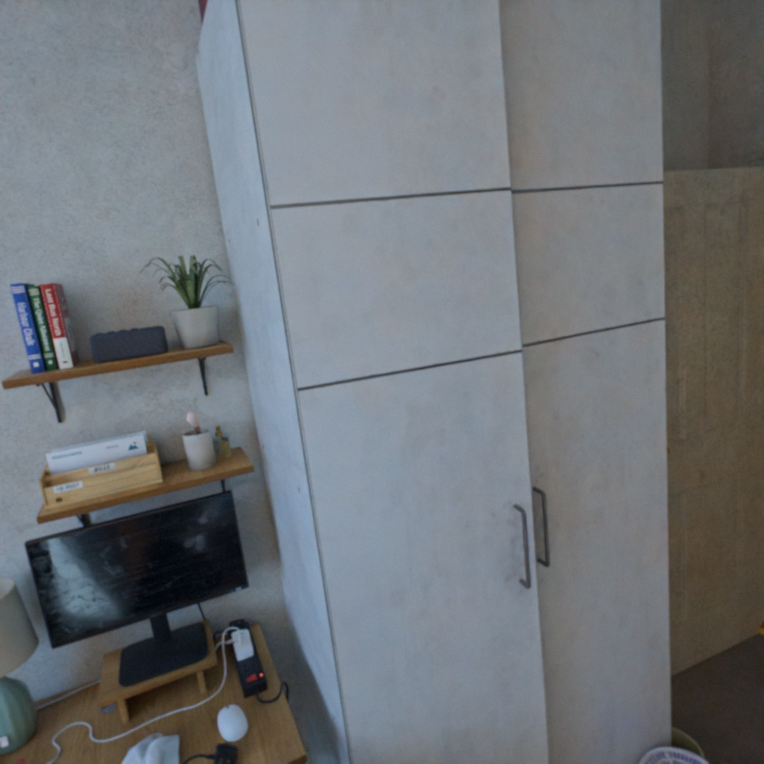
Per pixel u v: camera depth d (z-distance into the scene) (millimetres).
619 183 1301
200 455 1431
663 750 1601
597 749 1541
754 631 2398
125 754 1252
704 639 2277
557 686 1443
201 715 1342
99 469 1355
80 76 1337
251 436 1626
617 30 1239
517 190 1188
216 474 1396
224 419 1587
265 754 1208
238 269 1387
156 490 1341
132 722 1345
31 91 1302
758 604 2381
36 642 1324
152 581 1416
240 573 1504
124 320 1447
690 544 2163
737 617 2339
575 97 1217
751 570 2330
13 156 1304
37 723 1379
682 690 2169
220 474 1399
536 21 1152
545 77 1179
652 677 1597
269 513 1680
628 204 1321
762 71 1999
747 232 2039
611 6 1224
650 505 1495
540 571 1364
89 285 1404
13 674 1453
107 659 1460
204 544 1455
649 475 1477
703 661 2303
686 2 2079
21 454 1393
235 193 1240
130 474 1353
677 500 2118
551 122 1200
